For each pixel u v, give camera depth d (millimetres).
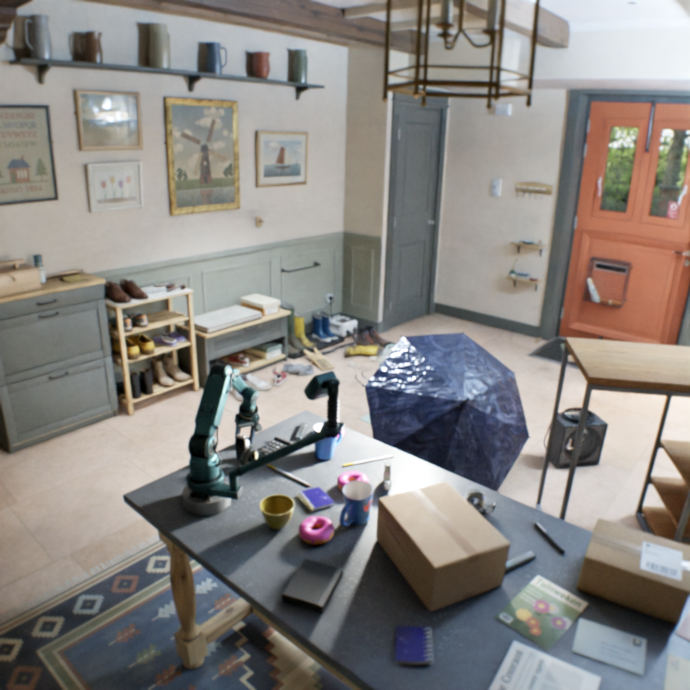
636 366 2349
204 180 4279
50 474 3174
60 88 3309
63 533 2694
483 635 1269
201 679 1960
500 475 3147
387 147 5115
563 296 5606
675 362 2403
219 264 4609
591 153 5078
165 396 4217
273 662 2048
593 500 3077
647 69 3790
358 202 5472
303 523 1595
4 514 2799
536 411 4129
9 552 2533
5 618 2157
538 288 5587
